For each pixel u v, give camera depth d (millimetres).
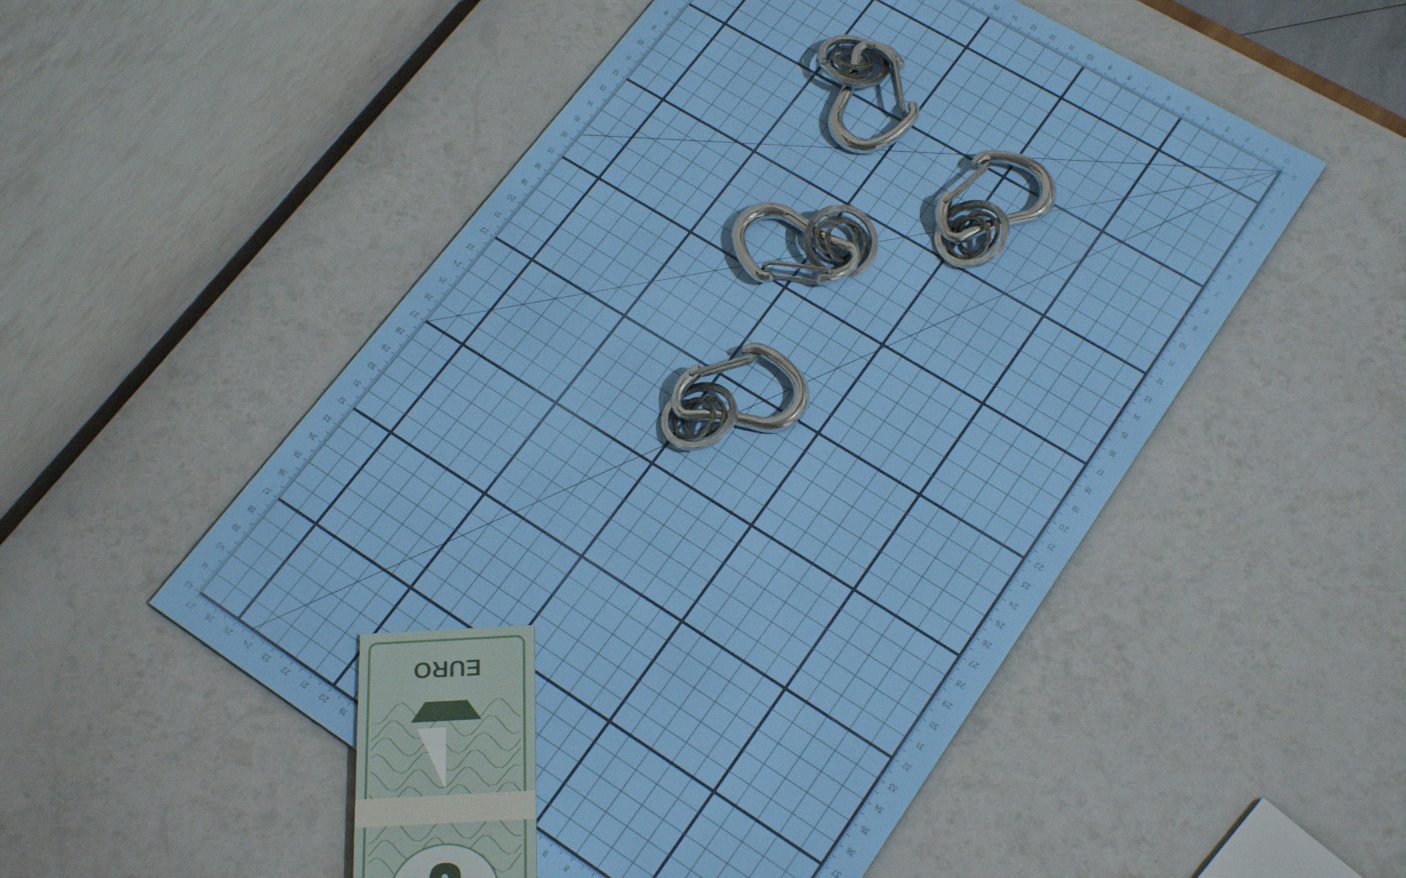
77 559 799
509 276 844
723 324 831
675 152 867
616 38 896
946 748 756
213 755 763
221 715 770
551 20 901
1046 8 896
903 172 859
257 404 825
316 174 904
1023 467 800
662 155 866
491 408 818
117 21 720
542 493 801
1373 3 1999
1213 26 891
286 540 796
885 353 823
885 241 845
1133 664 767
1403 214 846
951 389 815
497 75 890
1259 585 779
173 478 812
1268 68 879
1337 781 746
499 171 869
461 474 806
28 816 755
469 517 798
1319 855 731
